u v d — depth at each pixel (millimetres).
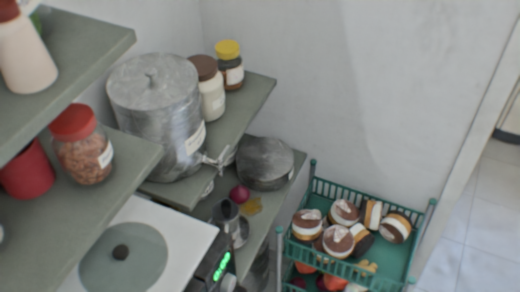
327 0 1158
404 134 1346
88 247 745
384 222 1461
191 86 989
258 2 1247
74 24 695
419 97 1238
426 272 2117
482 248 2197
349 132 1431
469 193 2410
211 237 955
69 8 897
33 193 783
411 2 1072
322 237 1443
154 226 973
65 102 600
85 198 790
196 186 1107
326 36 1230
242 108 1286
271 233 2034
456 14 1047
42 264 709
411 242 1498
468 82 1149
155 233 962
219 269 946
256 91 1333
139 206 1007
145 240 951
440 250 2191
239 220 1361
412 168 1423
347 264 1347
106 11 993
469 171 1320
